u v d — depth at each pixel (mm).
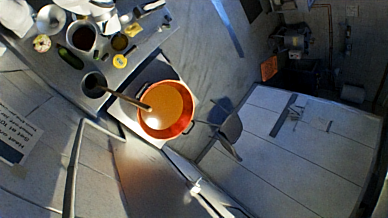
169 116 996
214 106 2345
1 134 127
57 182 180
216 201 957
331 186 1171
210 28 1823
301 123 1810
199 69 1949
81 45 478
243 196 1718
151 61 872
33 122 227
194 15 1627
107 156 414
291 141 1766
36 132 214
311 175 1381
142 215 285
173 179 730
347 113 1437
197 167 2221
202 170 2197
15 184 107
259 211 1496
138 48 676
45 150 208
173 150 1937
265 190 1609
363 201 1122
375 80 1851
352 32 1695
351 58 2074
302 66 3339
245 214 1282
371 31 1349
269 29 2594
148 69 877
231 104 2582
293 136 1786
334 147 1365
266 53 2764
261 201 1556
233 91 2502
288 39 2421
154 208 349
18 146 150
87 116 551
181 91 956
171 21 718
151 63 875
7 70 229
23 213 92
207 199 781
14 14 232
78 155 269
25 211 96
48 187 156
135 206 298
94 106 642
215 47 1977
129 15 522
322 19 2018
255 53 2545
